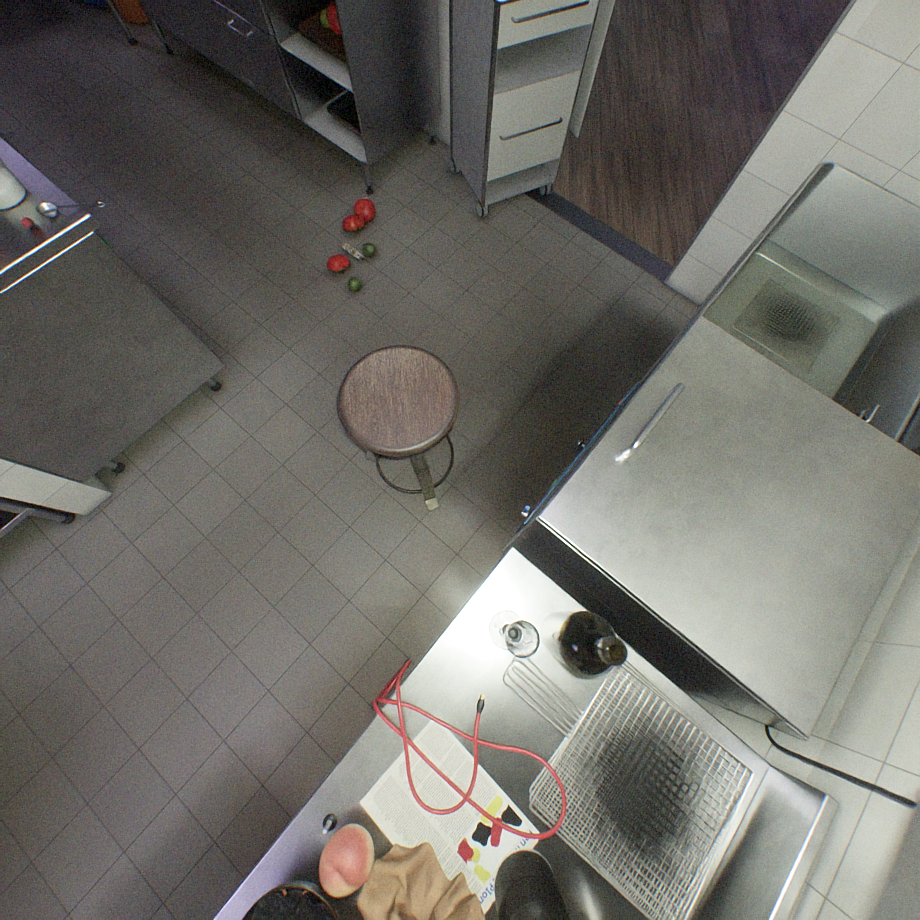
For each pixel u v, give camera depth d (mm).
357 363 1228
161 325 1424
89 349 1292
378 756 726
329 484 1747
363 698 1500
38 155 2294
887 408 1089
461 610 806
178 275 2064
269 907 606
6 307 1071
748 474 839
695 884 675
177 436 1797
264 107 2461
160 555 1639
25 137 2334
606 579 794
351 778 715
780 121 1391
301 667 1527
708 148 2448
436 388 1208
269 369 1912
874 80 1196
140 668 1512
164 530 1670
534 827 699
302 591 1610
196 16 2126
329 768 1430
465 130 1987
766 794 704
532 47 1747
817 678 723
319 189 2268
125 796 1391
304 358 1934
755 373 914
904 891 259
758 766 736
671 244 2209
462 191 2290
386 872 671
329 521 1698
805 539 800
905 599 764
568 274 2128
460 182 2311
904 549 841
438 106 2224
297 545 1665
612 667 766
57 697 1477
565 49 1748
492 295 2075
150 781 1406
